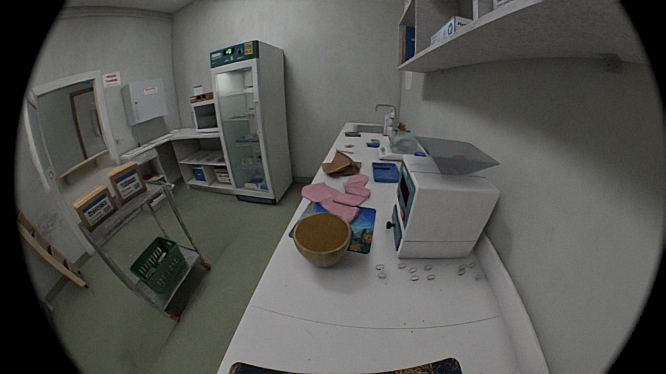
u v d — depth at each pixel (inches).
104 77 34.71
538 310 7.22
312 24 65.62
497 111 16.14
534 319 7.20
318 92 80.63
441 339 10.08
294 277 16.10
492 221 16.65
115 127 48.83
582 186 5.92
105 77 35.29
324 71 75.74
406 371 8.22
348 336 11.17
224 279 46.75
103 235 15.93
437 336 10.38
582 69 4.55
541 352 4.62
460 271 15.17
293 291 14.70
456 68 25.08
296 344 10.34
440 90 33.04
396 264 17.61
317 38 68.70
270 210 80.86
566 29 3.18
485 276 14.69
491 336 9.02
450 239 16.07
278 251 18.92
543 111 9.43
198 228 65.51
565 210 7.30
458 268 16.27
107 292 24.88
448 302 13.02
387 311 13.03
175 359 20.41
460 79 24.27
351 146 51.98
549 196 9.08
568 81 6.15
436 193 13.95
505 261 13.18
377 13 60.33
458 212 14.52
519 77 11.65
